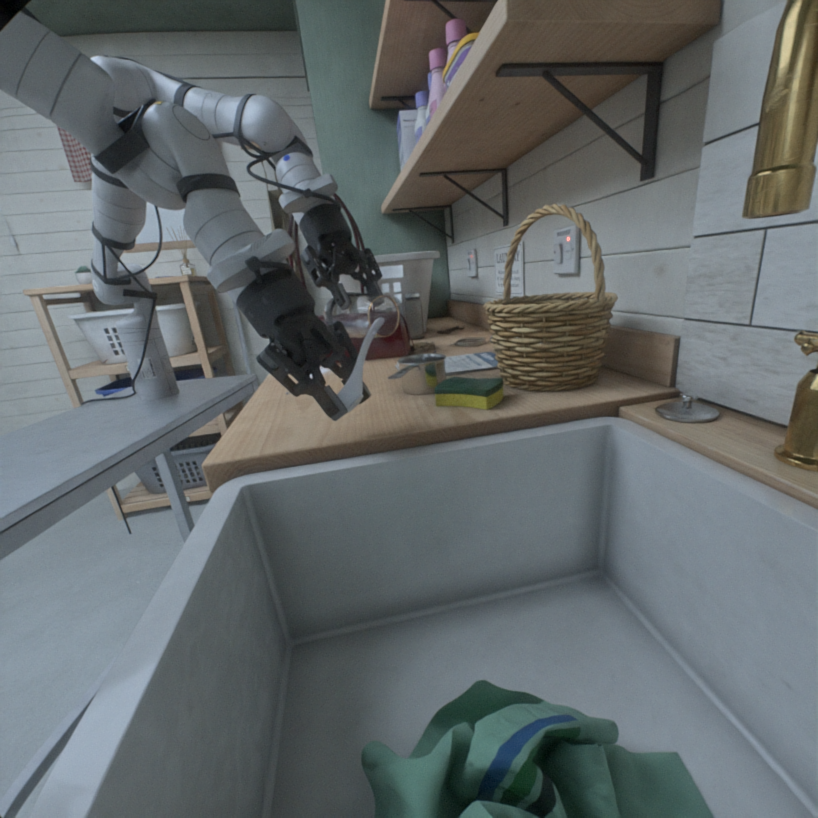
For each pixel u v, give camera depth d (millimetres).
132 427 856
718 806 343
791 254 413
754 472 381
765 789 350
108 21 1864
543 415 550
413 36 1065
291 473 482
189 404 995
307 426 574
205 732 290
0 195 2060
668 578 472
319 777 390
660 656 475
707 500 402
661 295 608
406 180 1078
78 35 1932
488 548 560
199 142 434
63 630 1523
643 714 417
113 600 1653
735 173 457
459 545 549
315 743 419
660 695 434
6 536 534
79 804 180
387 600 552
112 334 2024
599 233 727
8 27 334
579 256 798
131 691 231
